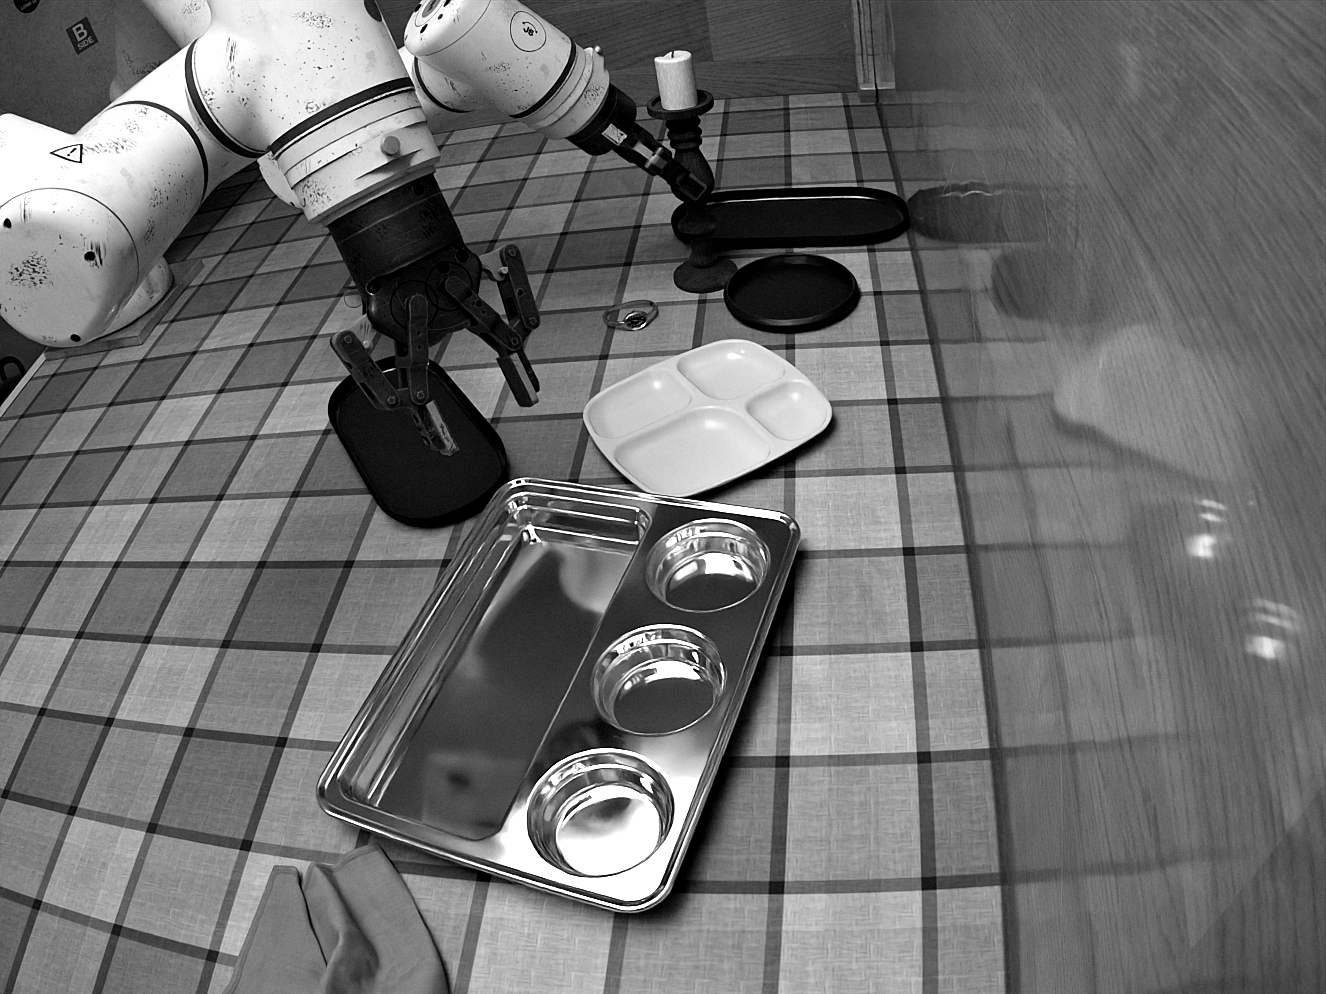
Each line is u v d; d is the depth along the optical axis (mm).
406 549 887
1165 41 241
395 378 1089
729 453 913
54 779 731
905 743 668
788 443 886
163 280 1347
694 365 1013
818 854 616
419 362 602
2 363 2286
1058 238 420
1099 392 373
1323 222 166
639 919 599
